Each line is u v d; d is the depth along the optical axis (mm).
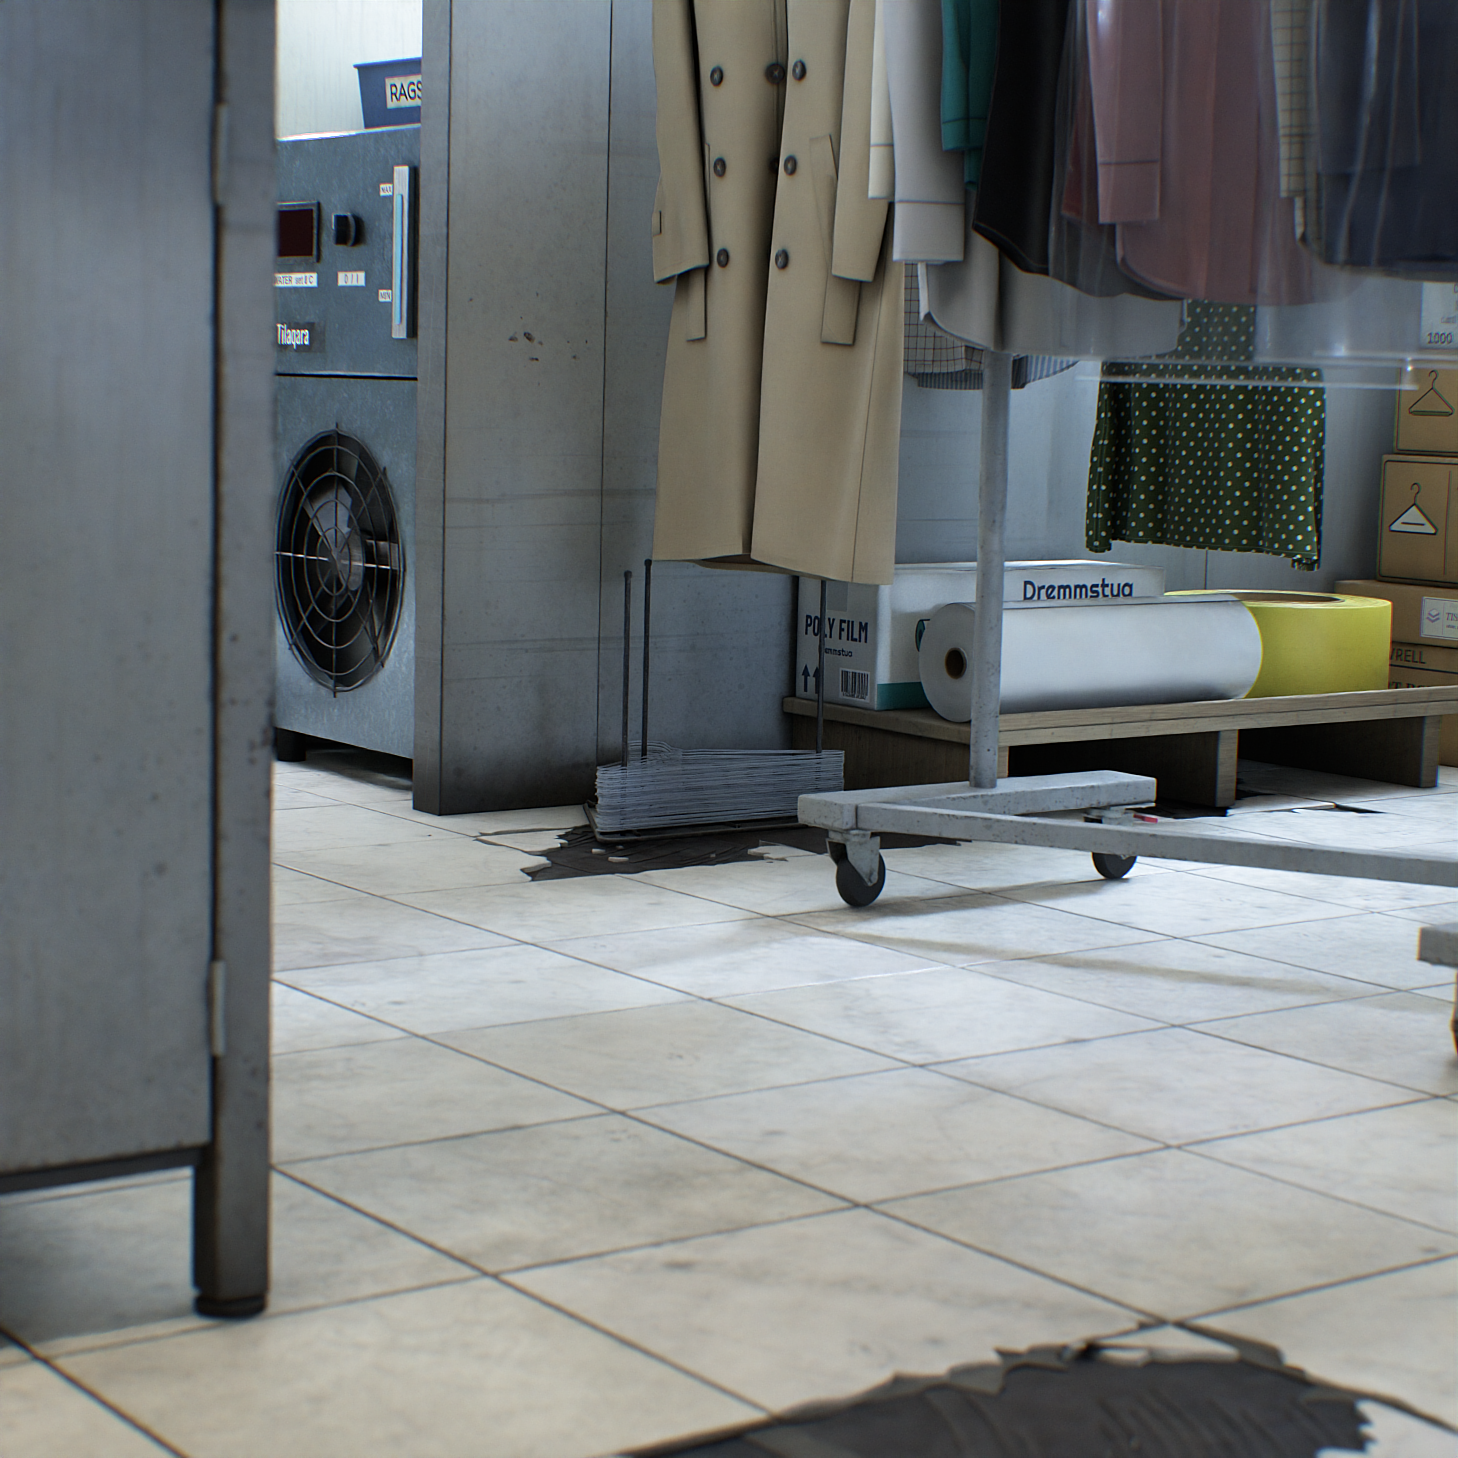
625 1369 1861
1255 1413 1827
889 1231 2176
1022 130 3191
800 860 3822
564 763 4235
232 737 1891
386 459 4272
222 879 1898
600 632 4247
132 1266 2046
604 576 4239
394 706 4290
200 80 1826
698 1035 2801
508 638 4155
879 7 3292
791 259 3829
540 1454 1712
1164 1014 2947
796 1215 2212
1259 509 4368
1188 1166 2376
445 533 4076
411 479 4217
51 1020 1838
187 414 1847
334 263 4365
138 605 1842
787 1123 2481
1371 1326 1982
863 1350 1909
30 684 1805
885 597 4279
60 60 1771
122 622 1837
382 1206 2207
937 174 3269
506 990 2981
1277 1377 1894
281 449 4529
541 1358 1878
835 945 3259
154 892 1870
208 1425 1745
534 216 4102
